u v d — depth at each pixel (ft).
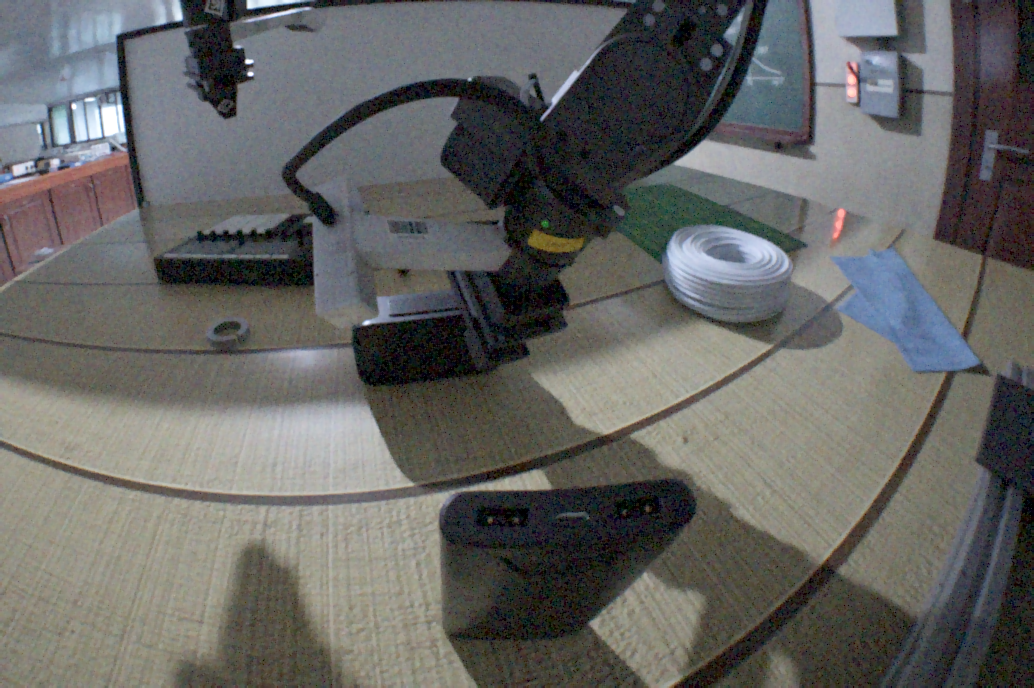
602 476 0.588
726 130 5.135
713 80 0.435
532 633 0.254
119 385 0.924
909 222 1.834
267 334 1.282
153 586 0.326
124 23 16.746
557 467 0.644
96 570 0.308
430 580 0.421
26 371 0.864
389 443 0.783
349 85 3.471
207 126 3.375
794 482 0.334
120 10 14.586
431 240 0.711
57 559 0.286
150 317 1.367
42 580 0.221
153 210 3.231
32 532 0.315
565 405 0.831
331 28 3.355
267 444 0.774
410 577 0.431
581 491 0.239
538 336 0.790
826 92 3.195
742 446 0.507
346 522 0.562
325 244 0.662
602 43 0.539
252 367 1.088
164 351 1.141
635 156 0.508
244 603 0.346
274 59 3.344
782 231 1.488
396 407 0.908
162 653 0.192
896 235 0.946
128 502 0.515
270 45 3.316
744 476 0.428
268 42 3.308
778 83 4.058
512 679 0.197
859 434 0.314
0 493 0.362
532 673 0.201
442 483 0.653
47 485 0.464
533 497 0.245
